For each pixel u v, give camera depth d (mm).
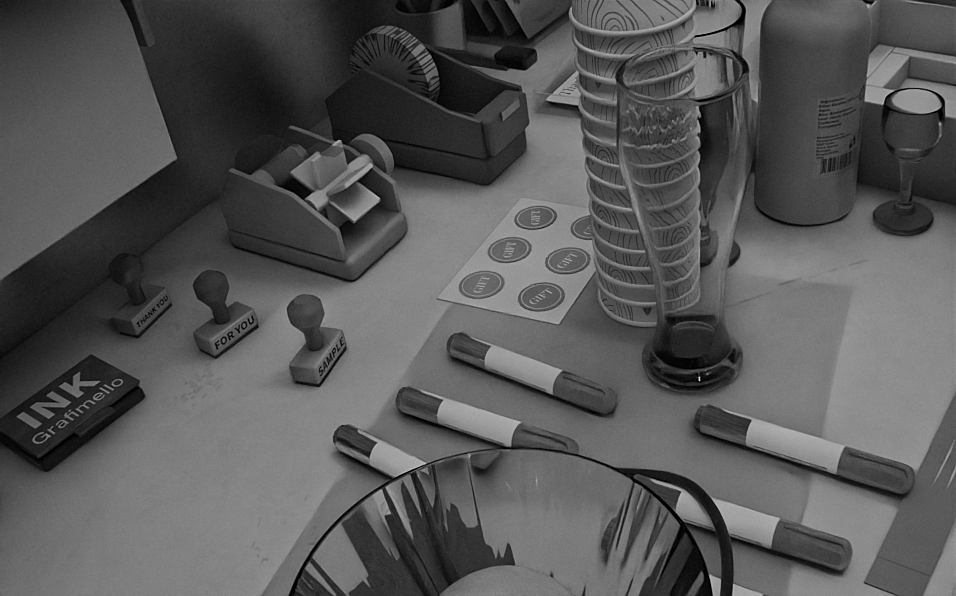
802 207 856
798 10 781
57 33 690
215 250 959
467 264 888
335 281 896
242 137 1041
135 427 784
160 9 925
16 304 873
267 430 762
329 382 795
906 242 834
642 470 668
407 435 739
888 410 697
